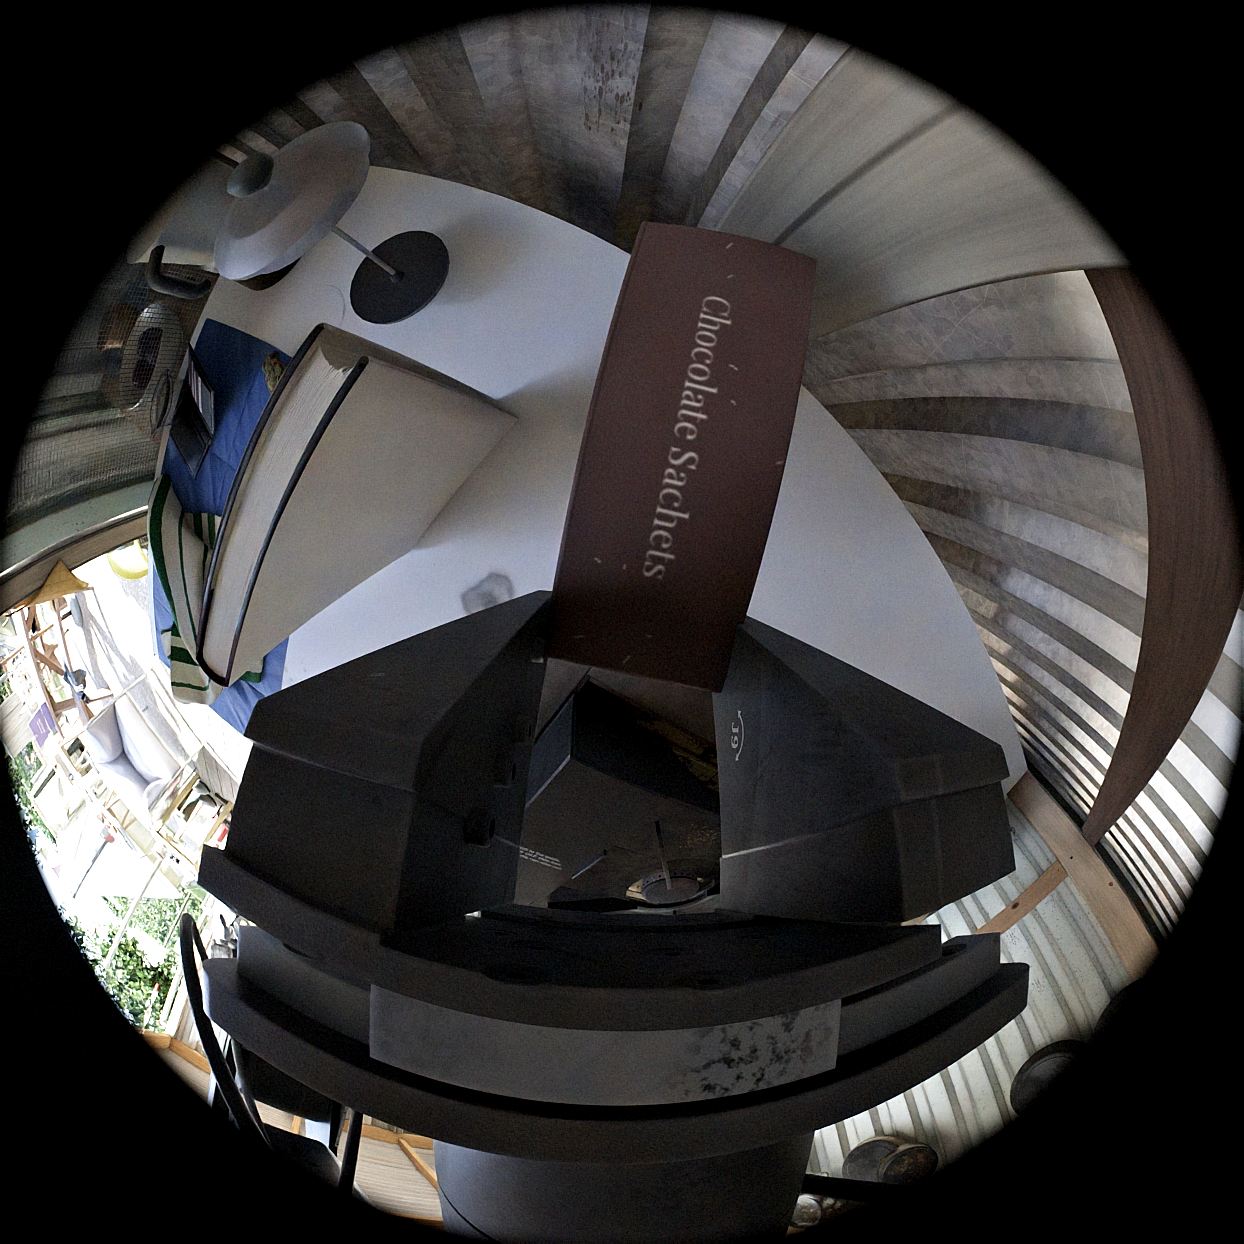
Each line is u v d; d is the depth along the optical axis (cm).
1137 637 12.6
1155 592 6.1
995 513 24.7
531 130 12.0
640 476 8.7
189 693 29.3
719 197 13.7
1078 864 33.8
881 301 8.2
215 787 170.1
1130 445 5.7
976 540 30.1
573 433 27.2
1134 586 10.1
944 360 15.0
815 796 5.1
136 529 42.1
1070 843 39.1
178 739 149.4
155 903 255.1
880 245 5.8
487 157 14.8
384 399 9.1
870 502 30.7
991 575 33.4
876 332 17.9
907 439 27.2
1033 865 49.7
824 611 35.3
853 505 30.8
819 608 35.1
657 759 33.9
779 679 6.9
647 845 33.7
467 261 19.8
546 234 19.4
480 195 16.5
